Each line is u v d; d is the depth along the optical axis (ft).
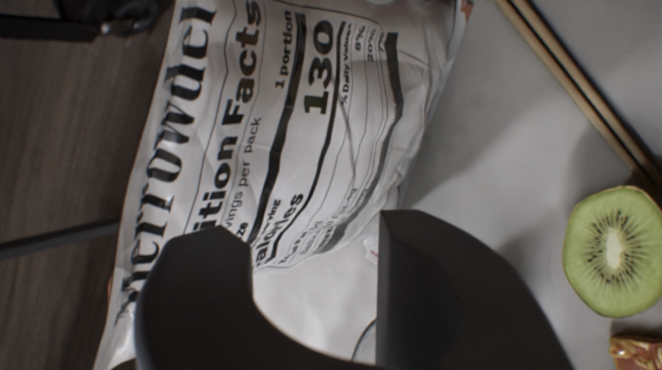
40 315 6.110
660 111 1.087
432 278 0.496
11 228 6.207
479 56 1.235
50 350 6.086
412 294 0.530
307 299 1.499
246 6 0.760
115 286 0.758
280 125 0.876
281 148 0.895
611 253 1.043
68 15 4.524
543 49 1.158
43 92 5.754
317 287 1.481
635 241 1.025
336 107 0.940
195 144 0.765
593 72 1.134
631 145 1.102
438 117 1.290
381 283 0.623
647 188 1.097
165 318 0.427
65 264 5.841
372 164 1.040
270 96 0.838
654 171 1.089
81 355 5.855
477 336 0.408
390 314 0.572
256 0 0.778
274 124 0.864
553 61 1.152
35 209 5.985
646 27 1.085
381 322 0.626
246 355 0.392
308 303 1.498
